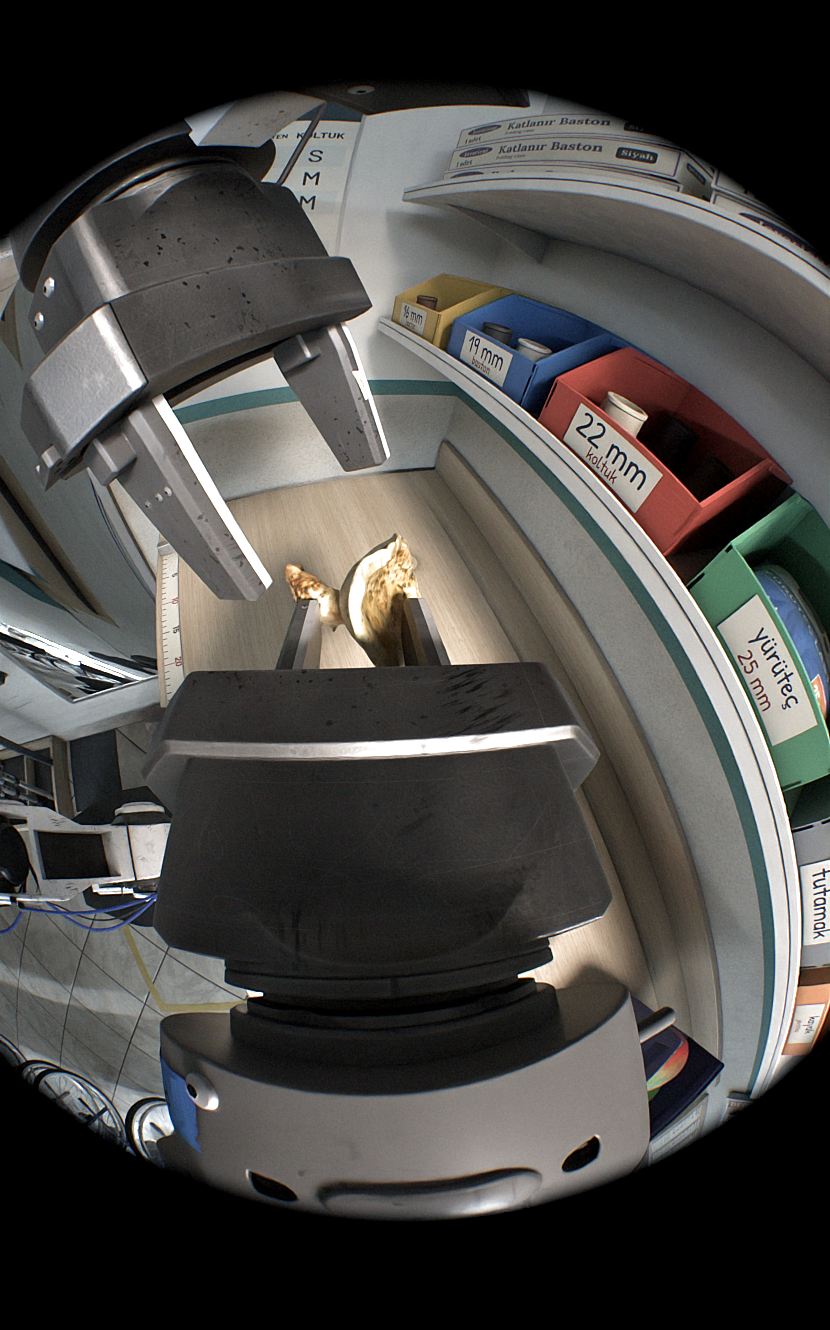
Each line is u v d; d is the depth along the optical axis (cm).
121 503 46.0
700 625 13.7
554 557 47.2
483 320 23.5
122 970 63.5
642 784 37.7
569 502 41.2
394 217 21.9
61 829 34.3
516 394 21.3
